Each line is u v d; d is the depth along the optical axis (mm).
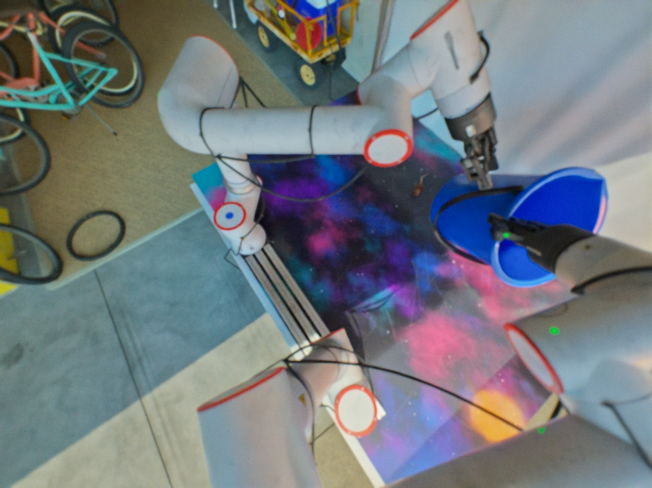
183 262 1784
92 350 1561
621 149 722
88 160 2115
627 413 203
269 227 1038
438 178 1138
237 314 1650
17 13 1459
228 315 1647
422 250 1003
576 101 741
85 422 1419
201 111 398
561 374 222
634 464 194
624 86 652
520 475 212
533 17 721
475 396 811
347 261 984
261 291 940
